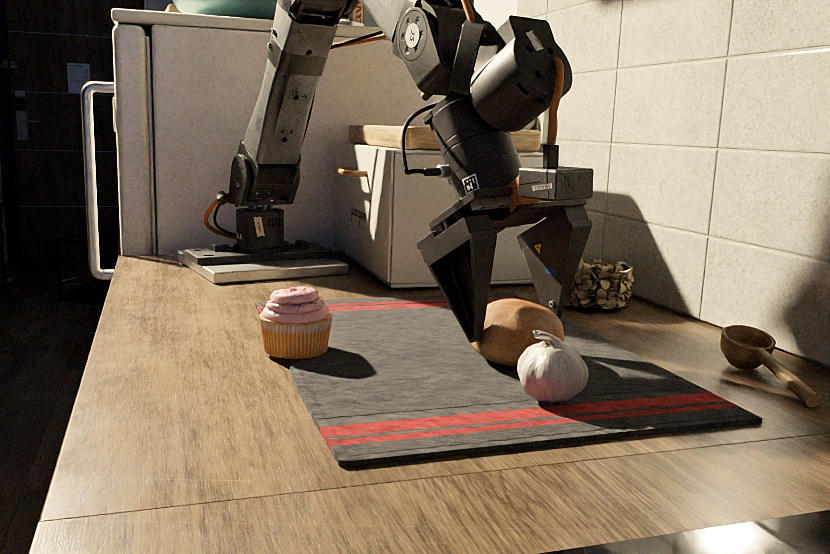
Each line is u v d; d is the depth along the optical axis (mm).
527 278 992
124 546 361
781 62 716
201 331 734
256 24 1144
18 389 3141
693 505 420
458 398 562
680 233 862
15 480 2359
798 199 701
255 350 678
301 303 640
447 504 412
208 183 1166
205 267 977
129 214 1140
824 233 674
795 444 508
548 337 555
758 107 745
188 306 831
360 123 1218
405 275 941
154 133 1135
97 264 1172
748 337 688
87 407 532
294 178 1018
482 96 620
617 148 976
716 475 458
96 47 5722
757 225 750
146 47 1116
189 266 1042
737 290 779
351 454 460
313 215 1224
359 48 1195
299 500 411
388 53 1210
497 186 636
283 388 584
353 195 1087
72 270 5603
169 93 1125
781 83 716
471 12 626
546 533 385
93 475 432
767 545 371
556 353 546
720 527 386
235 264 1003
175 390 572
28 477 2381
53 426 2778
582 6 1047
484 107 622
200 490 418
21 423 2796
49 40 5620
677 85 860
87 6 5652
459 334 737
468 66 629
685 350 723
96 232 1164
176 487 421
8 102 5617
